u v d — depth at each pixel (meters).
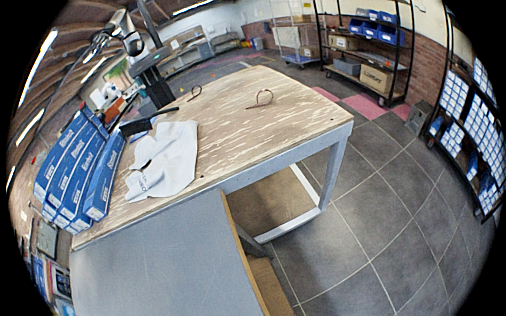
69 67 1.211
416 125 1.029
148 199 0.334
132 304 0.158
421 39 0.577
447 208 0.556
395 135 1.167
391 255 0.631
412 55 0.826
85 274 0.193
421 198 0.742
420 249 0.540
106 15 0.907
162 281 0.193
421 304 0.264
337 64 1.865
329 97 1.775
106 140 0.554
